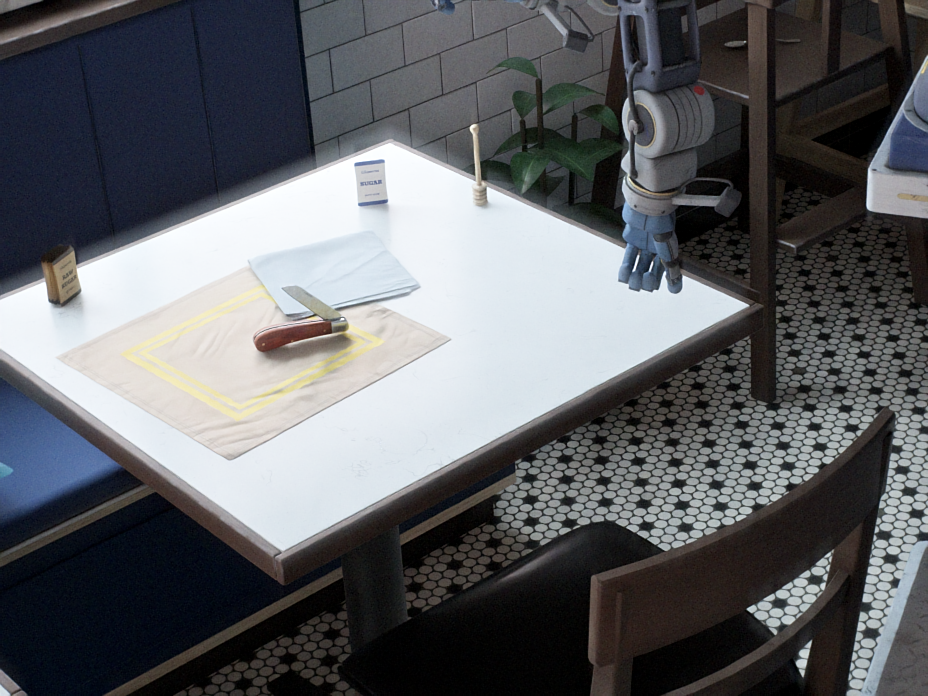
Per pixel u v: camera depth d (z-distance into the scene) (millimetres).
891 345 3642
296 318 2334
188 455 2098
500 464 2089
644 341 2244
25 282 2947
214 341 2304
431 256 2455
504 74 3536
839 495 1914
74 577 2631
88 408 2193
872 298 3797
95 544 2643
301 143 3203
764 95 3291
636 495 3279
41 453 2638
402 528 3034
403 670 2223
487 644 2252
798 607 2997
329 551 1964
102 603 2680
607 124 3221
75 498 2568
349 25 3262
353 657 2260
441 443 2087
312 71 3246
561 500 3280
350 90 3314
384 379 2207
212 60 3032
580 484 3316
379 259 2448
